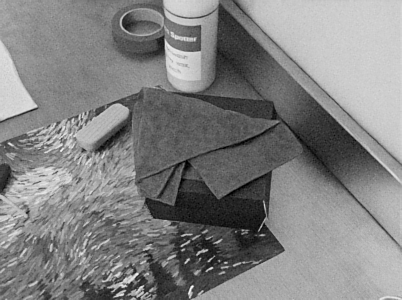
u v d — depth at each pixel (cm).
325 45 85.8
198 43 95.6
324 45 86.0
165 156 78.5
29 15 117.5
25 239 83.6
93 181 90.5
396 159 81.2
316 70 90.0
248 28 99.0
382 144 82.6
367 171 83.3
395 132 79.3
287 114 97.0
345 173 88.3
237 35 102.4
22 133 97.0
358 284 79.5
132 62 108.7
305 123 93.1
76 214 86.3
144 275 80.0
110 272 80.3
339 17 80.8
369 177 83.4
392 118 78.8
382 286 79.3
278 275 80.2
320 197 88.7
